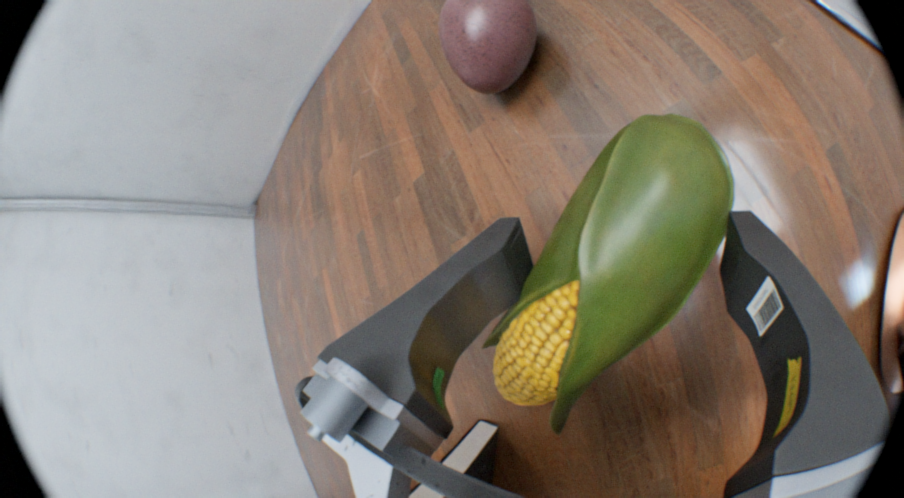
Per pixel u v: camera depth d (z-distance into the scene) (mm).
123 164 294
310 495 433
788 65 52
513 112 166
